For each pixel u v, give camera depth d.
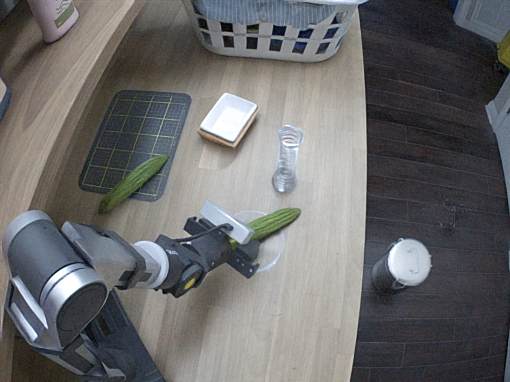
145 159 0.800
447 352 1.445
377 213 1.800
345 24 0.796
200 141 0.820
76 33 0.436
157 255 0.409
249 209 0.744
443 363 1.420
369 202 1.829
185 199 0.757
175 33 0.998
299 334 0.630
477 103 2.148
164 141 0.820
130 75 0.925
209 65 0.929
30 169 0.335
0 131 0.363
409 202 1.823
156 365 0.605
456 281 1.613
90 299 0.250
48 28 0.405
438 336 1.492
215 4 0.733
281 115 0.848
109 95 0.896
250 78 0.904
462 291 1.586
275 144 0.812
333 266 0.687
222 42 0.882
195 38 0.983
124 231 0.726
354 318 0.639
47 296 0.225
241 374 0.598
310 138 0.818
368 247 1.722
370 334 1.529
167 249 0.439
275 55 0.907
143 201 0.756
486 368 1.358
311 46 0.852
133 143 0.820
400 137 2.008
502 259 1.641
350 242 0.707
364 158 0.793
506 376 1.283
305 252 0.701
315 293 0.664
